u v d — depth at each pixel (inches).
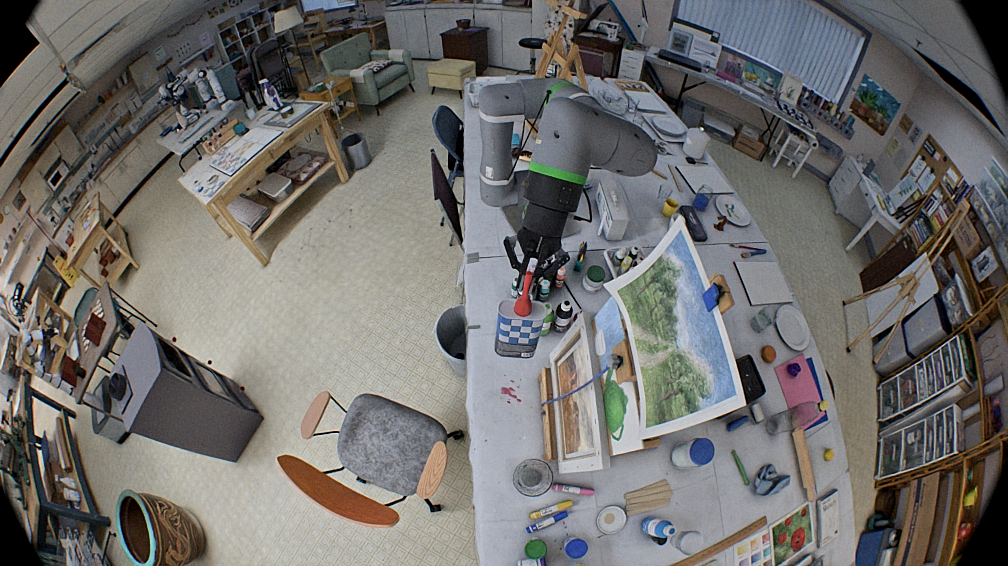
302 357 71.46
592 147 19.97
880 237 80.27
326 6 176.20
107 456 43.95
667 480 32.23
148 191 127.01
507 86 32.30
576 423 29.37
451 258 87.23
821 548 20.58
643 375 18.89
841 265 84.09
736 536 26.02
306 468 34.68
